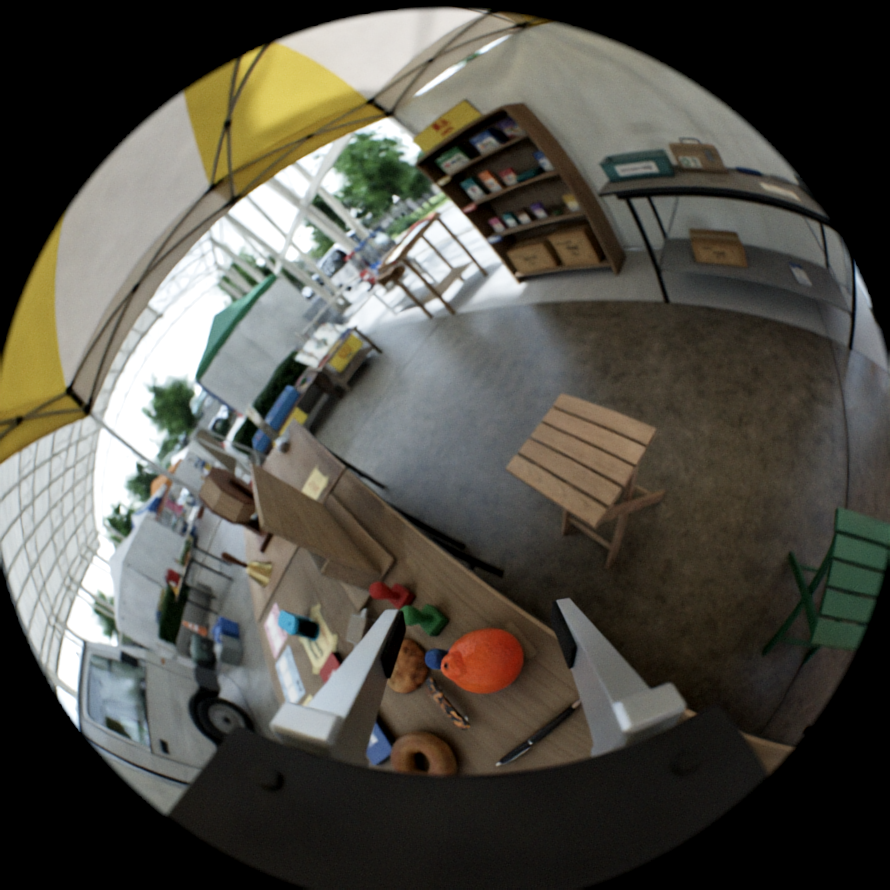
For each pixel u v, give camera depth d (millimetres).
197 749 777
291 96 516
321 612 571
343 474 804
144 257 763
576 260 1679
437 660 295
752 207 480
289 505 534
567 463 712
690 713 139
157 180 384
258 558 956
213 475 860
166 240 809
